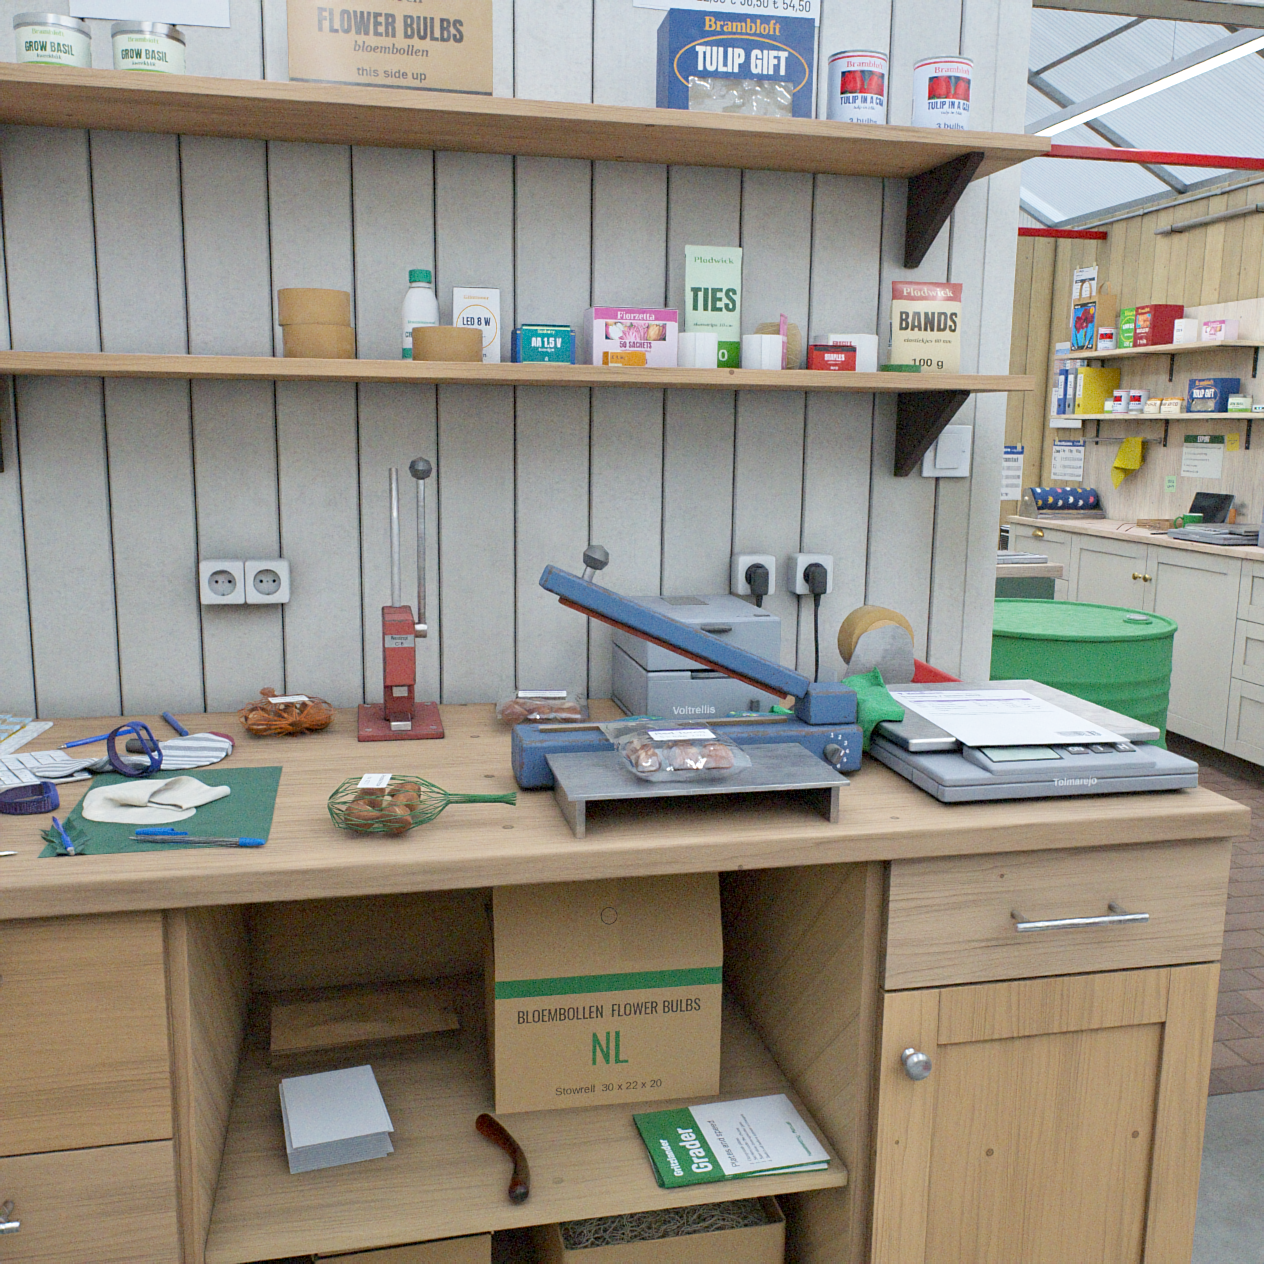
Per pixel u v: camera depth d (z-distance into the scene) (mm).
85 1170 1241
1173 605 5080
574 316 1891
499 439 1897
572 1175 1459
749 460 1989
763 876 1767
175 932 1240
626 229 1885
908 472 2030
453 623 1929
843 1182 1474
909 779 1510
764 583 1958
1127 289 6019
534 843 1290
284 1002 1883
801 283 1959
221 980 1521
